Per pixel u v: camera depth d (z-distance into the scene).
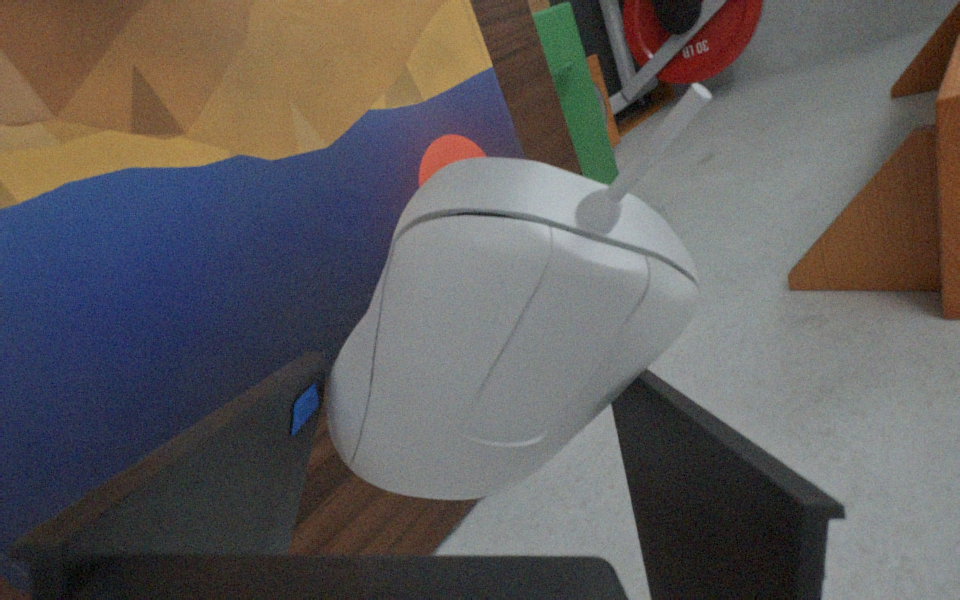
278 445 0.094
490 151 0.475
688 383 0.530
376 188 0.391
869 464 0.376
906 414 0.400
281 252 0.342
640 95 1.883
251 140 0.327
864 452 0.386
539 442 0.101
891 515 0.339
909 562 0.311
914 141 0.454
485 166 0.081
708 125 1.440
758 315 0.585
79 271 0.268
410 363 0.088
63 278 0.264
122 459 0.283
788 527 0.055
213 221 0.312
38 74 0.256
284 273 0.343
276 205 0.339
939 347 0.445
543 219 0.077
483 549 0.445
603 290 0.078
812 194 0.803
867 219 0.510
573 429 0.102
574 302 0.078
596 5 1.784
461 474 0.109
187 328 0.304
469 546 0.453
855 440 0.398
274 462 0.092
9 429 0.251
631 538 0.398
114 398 0.280
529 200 0.078
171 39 0.295
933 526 0.324
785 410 0.450
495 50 0.481
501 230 0.074
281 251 0.342
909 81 1.013
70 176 0.265
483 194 0.077
